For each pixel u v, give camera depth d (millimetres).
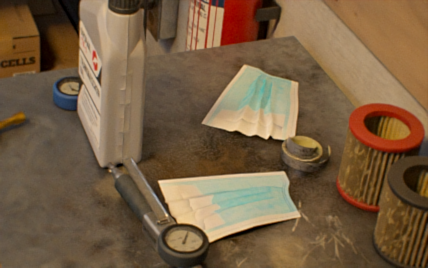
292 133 1542
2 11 2773
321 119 1586
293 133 1542
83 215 1360
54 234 1326
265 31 1930
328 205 1425
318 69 1698
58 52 2914
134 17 1312
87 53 1419
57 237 1322
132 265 1295
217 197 1402
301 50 1740
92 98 1427
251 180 1449
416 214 1289
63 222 1345
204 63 1679
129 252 1313
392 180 1303
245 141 1523
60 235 1325
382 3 1511
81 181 1415
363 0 1559
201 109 1576
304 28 1792
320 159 1496
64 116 1529
